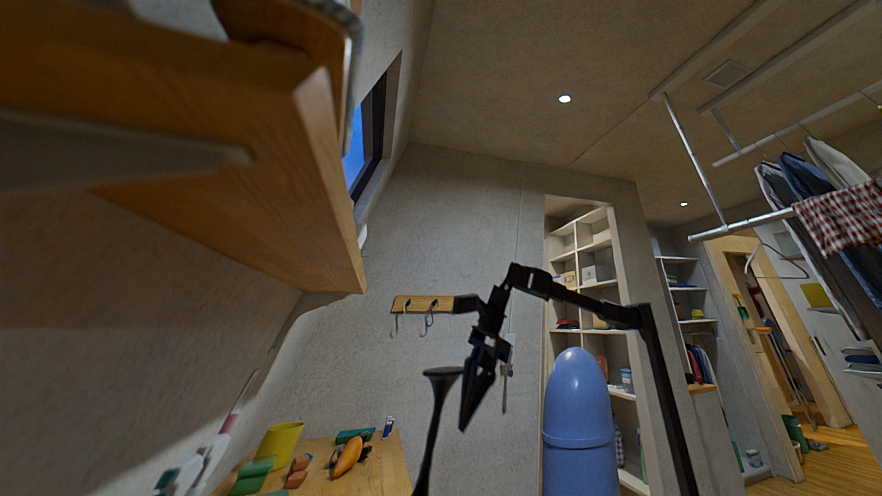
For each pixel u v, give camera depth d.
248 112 0.140
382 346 1.343
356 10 0.548
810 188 1.131
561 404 1.402
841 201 0.798
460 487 1.146
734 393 2.973
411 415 1.230
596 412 1.381
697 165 1.299
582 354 1.608
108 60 0.111
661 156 2.485
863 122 2.143
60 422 0.258
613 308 0.544
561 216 3.835
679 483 0.417
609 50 1.490
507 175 2.329
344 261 0.471
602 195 2.613
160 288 0.322
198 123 0.147
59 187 0.128
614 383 2.126
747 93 1.813
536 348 1.593
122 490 0.377
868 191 0.756
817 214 0.838
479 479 1.182
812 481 2.372
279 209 0.256
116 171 0.140
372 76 0.788
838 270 1.000
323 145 0.185
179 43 0.124
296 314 0.848
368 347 1.321
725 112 1.975
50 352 0.229
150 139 0.151
